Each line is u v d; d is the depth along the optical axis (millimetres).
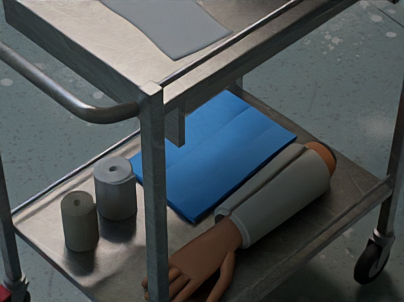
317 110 2597
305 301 2189
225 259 1870
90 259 1917
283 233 1961
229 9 1498
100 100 2622
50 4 1505
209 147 2099
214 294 1836
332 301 2189
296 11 1494
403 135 1948
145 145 1395
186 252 1878
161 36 1453
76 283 1885
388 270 2247
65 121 2569
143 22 1475
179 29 1464
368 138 2528
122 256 1922
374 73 2695
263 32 1461
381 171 2452
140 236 1955
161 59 1420
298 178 1930
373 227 2331
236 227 1896
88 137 2530
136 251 1930
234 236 1889
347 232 2320
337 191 2036
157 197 1456
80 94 2638
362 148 2505
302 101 2620
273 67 2711
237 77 1562
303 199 1940
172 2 1507
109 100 2622
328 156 1982
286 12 1493
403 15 2863
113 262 1912
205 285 1876
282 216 1920
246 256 1922
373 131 2545
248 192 1907
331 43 2779
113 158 1956
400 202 2384
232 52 1431
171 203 2001
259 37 1453
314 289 2211
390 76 2687
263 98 2628
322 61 2728
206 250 1873
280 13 1450
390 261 2264
